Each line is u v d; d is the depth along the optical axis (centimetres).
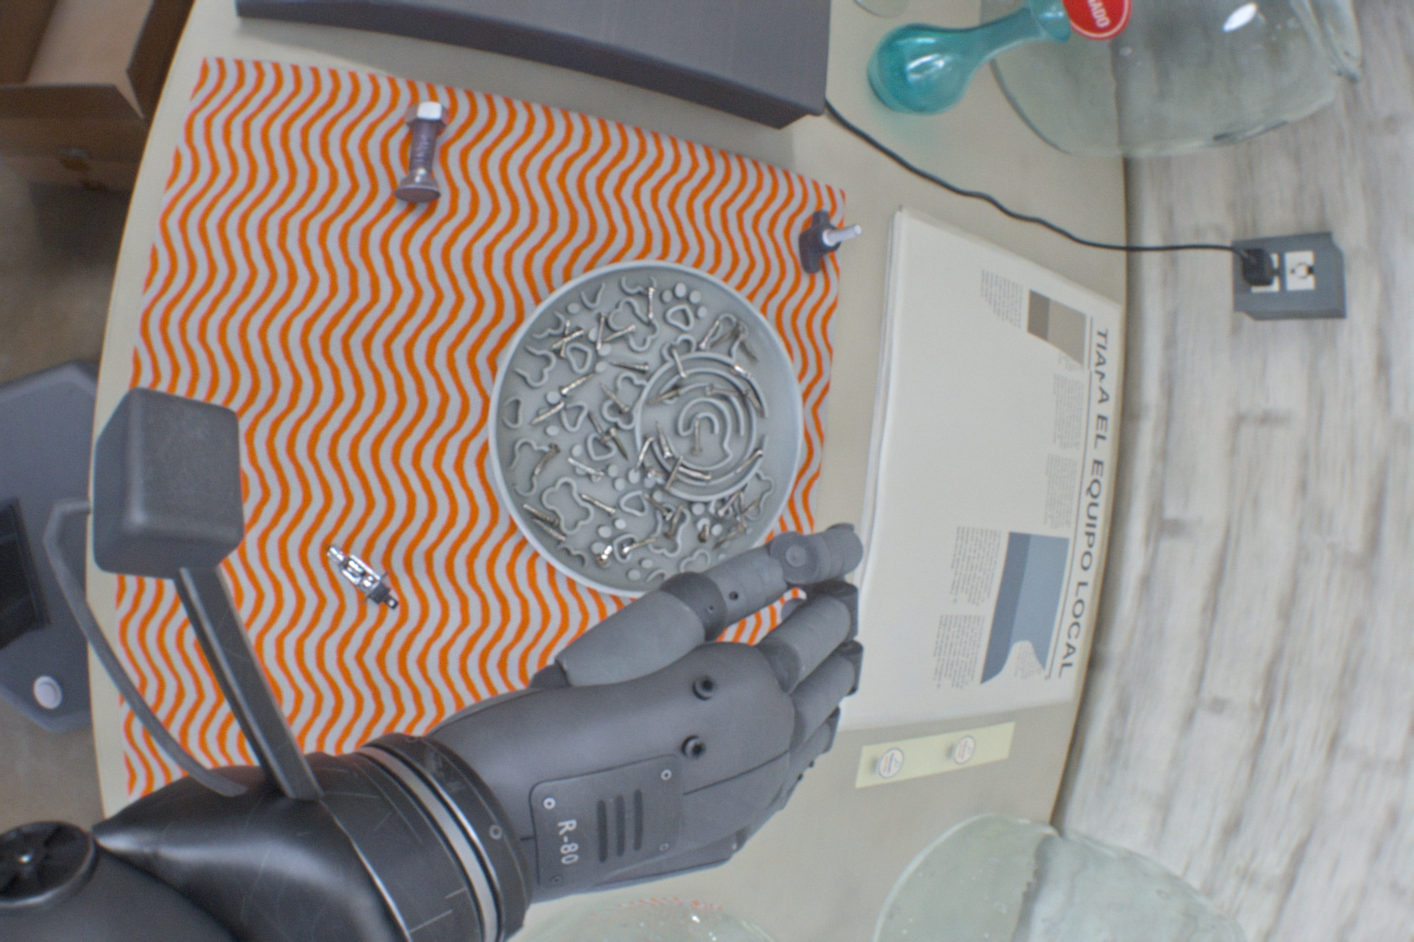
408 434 42.9
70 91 61.3
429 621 44.2
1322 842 46.6
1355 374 49.8
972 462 59.0
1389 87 42.1
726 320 49.7
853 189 54.1
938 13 56.9
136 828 11.3
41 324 100.3
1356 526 49.4
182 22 78.1
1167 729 65.5
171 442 10.7
